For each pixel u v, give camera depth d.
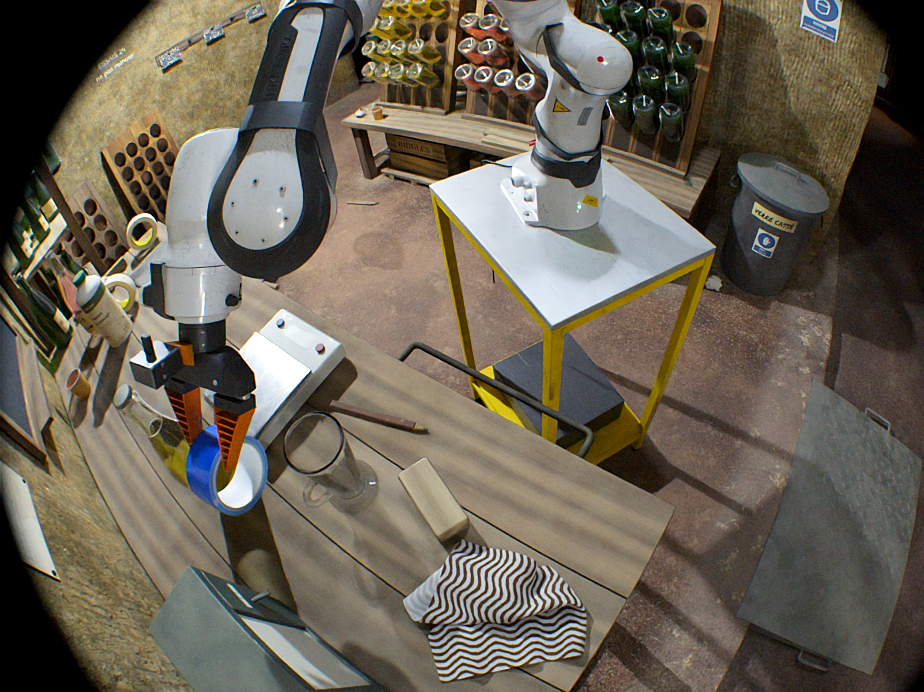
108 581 0.426
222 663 0.320
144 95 1.921
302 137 0.281
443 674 0.508
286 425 0.722
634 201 0.880
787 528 1.306
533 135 1.887
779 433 1.507
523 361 1.436
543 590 0.561
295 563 0.595
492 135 1.871
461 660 0.517
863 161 2.848
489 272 2.004
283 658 0.359
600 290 0.749
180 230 0.332
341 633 0.539
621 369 1.699
